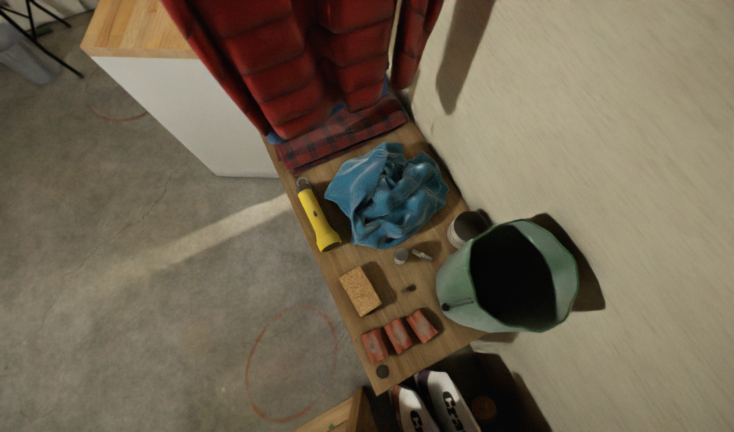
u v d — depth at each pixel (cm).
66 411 147.5
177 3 30.2
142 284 166.4
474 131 70.7
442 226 87.9
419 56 57.9
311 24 43.2
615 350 59.3
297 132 55.4
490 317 51.9
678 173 36.2
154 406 148.3
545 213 60.6
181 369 153.4
